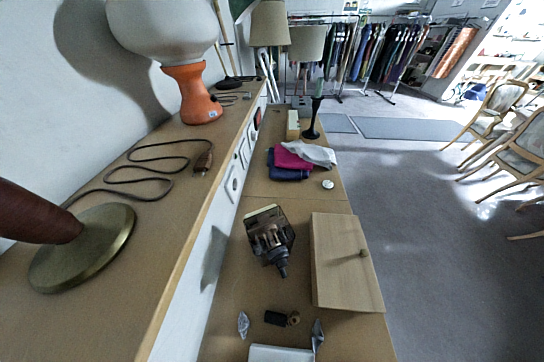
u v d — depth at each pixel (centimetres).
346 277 24.9
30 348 10.9
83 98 25.3
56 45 21.1
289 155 52.7
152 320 12.6
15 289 14.0
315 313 25.1
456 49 275.8
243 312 25.2
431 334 76.0
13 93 17.5
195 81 36.0
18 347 10.8
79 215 18.8
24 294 13.7
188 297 19.6
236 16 49.5
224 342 22.8
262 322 24.5
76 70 23.9
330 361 20.8
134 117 35.6
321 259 27.3
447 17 308.4
